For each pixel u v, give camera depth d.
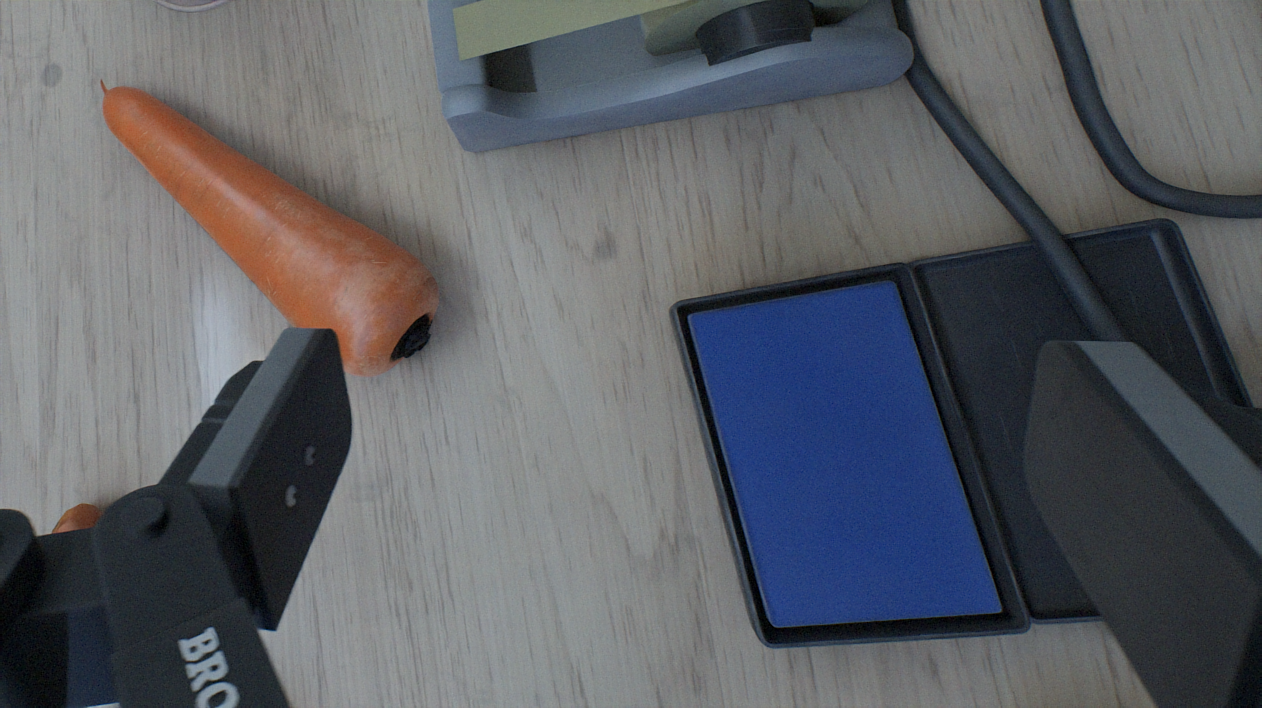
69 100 0.409
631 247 0.312
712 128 0.310
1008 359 0.266
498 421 0.317
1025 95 0.280
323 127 0.362
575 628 0.297
